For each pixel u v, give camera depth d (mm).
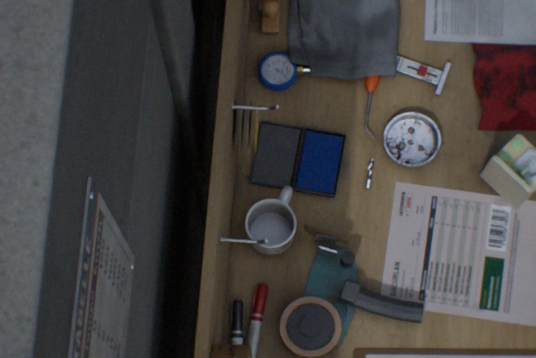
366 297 2382
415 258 2436
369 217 2453
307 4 2518
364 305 2382
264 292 2410
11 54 1124
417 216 2452
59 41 1126
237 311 2402
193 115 2250
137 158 1676
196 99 2288
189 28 2044
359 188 2464
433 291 2423
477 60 2477
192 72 2162
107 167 1416
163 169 2016
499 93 2496
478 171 2469
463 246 2439
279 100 2500
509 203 2450
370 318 2415
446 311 2416
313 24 2514
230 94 2068
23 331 1076
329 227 2450
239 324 2398
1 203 1098
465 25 2525
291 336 2359
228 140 2111
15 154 1106
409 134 2481
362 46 2503
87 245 1293
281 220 2446
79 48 1183
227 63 2077
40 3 1133
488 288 2423
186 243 2574
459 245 2440
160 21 1764
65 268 1199
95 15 1258
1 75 1120
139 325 1850
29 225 1094
